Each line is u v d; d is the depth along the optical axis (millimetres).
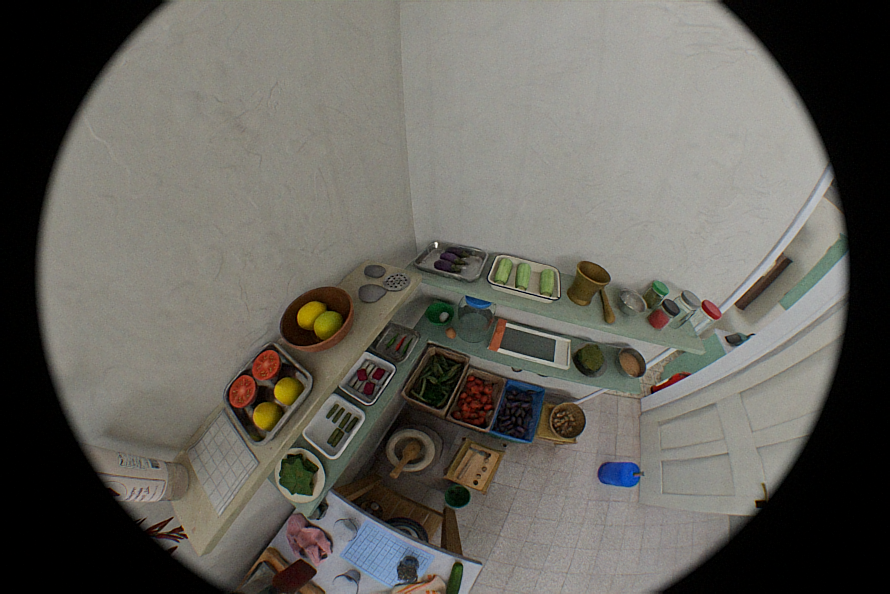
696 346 308
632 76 182
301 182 307
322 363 307
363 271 526
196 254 166
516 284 546
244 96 136
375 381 558
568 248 564
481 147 481
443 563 206
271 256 298
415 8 218
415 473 807
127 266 73
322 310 349
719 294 322
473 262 676
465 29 247
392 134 479
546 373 667
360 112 349
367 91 330
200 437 131
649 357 643
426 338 716
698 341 318
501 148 461
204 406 168
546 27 185
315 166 320
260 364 259
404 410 1308
